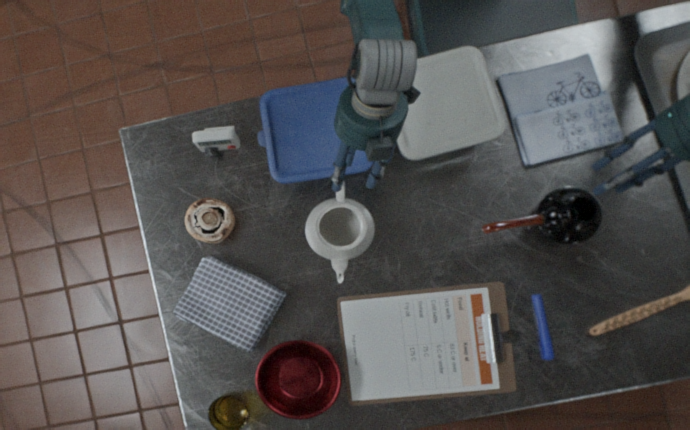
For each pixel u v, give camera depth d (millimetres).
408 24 2183
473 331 1352
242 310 1345
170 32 2377
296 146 1312
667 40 1316
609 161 1194
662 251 1315
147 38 2387
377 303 1376
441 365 1358
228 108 1428
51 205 2416
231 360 1415
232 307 1348
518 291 1347
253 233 1415
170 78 2373
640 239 1320
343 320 1384
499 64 1361
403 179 1380
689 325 1305
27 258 2423
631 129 1327
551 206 1287
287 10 2330
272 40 2332
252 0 2344
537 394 1338
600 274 1328
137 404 2361
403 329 1369
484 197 1359
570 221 1251
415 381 1363
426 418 1364
